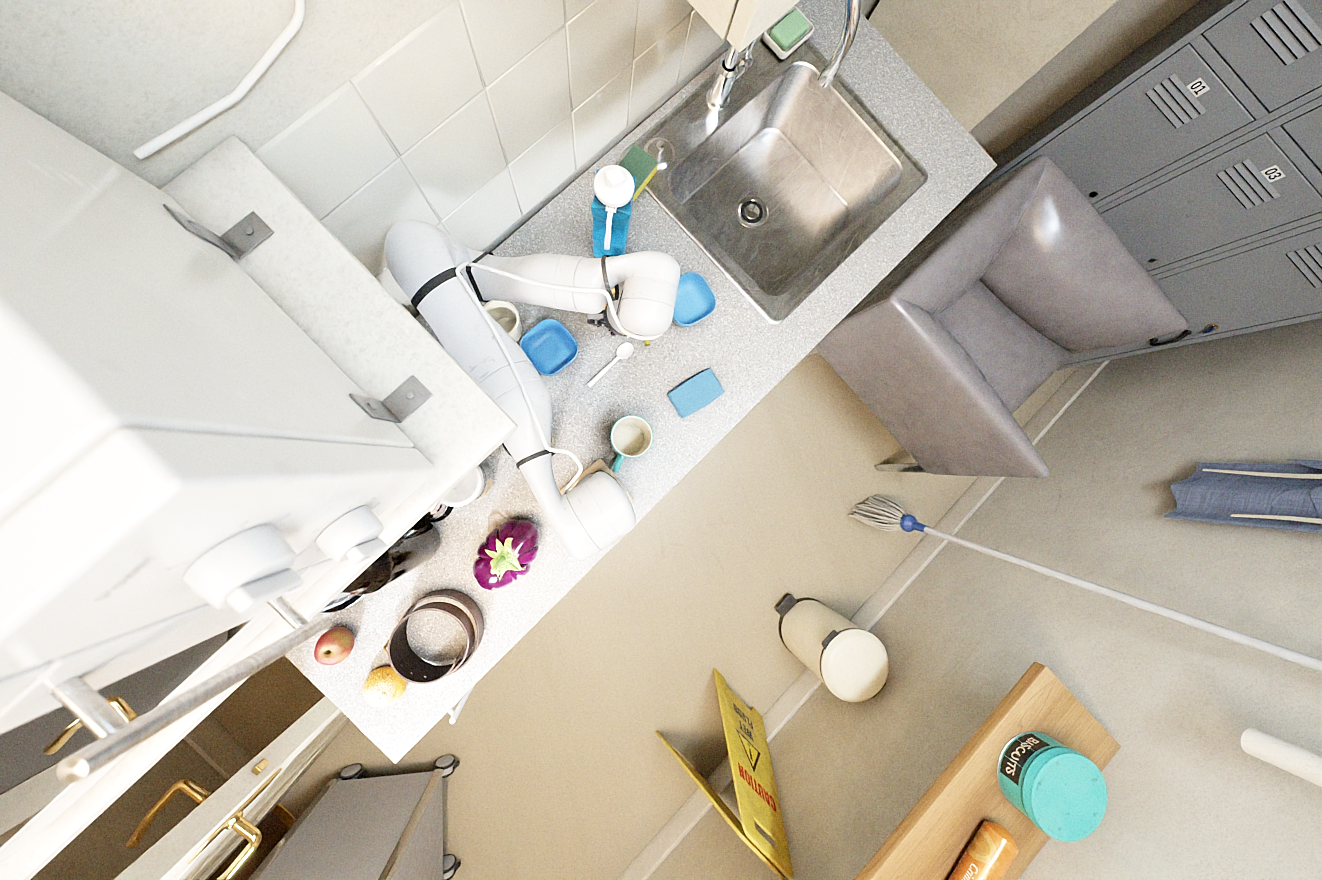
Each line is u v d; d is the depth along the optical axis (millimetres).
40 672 178
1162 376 1647
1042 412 1967
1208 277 1355
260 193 414
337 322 416
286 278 413
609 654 1752
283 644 298
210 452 177
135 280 231
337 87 455
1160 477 1355
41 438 147
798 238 1131
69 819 373
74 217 231
